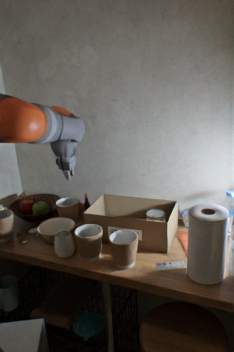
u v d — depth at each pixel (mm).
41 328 998
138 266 1126
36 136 886
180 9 1160
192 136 1303
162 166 1400
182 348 1090
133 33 1254
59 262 1171
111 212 1451
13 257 1258
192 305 1277
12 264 1765
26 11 1400
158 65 1259
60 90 1469
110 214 1457
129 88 1337
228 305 946
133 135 1404
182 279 1048
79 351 1810
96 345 1857
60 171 1631
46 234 1324
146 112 1344
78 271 1143
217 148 1280
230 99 1198
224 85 1190
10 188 1695
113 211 1446
